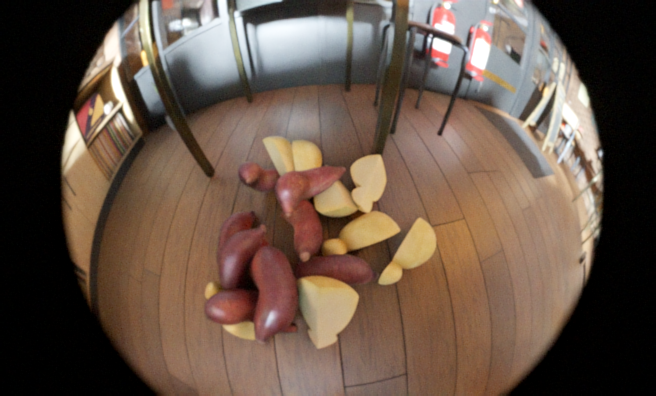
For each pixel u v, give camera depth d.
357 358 0.224
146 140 0.815
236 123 0.731
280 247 0.381
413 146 0.599
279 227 0.413
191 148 0.400
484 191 0.467
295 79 0.933
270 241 0.390
